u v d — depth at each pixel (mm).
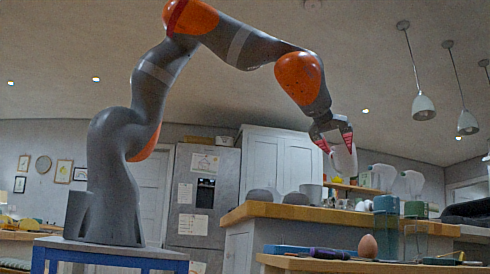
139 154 886
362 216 695
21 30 1901
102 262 639
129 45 2148
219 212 2898
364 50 1721
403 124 2647
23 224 1565
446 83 1722
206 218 2896
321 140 847
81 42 2111
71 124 3806
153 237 3681
